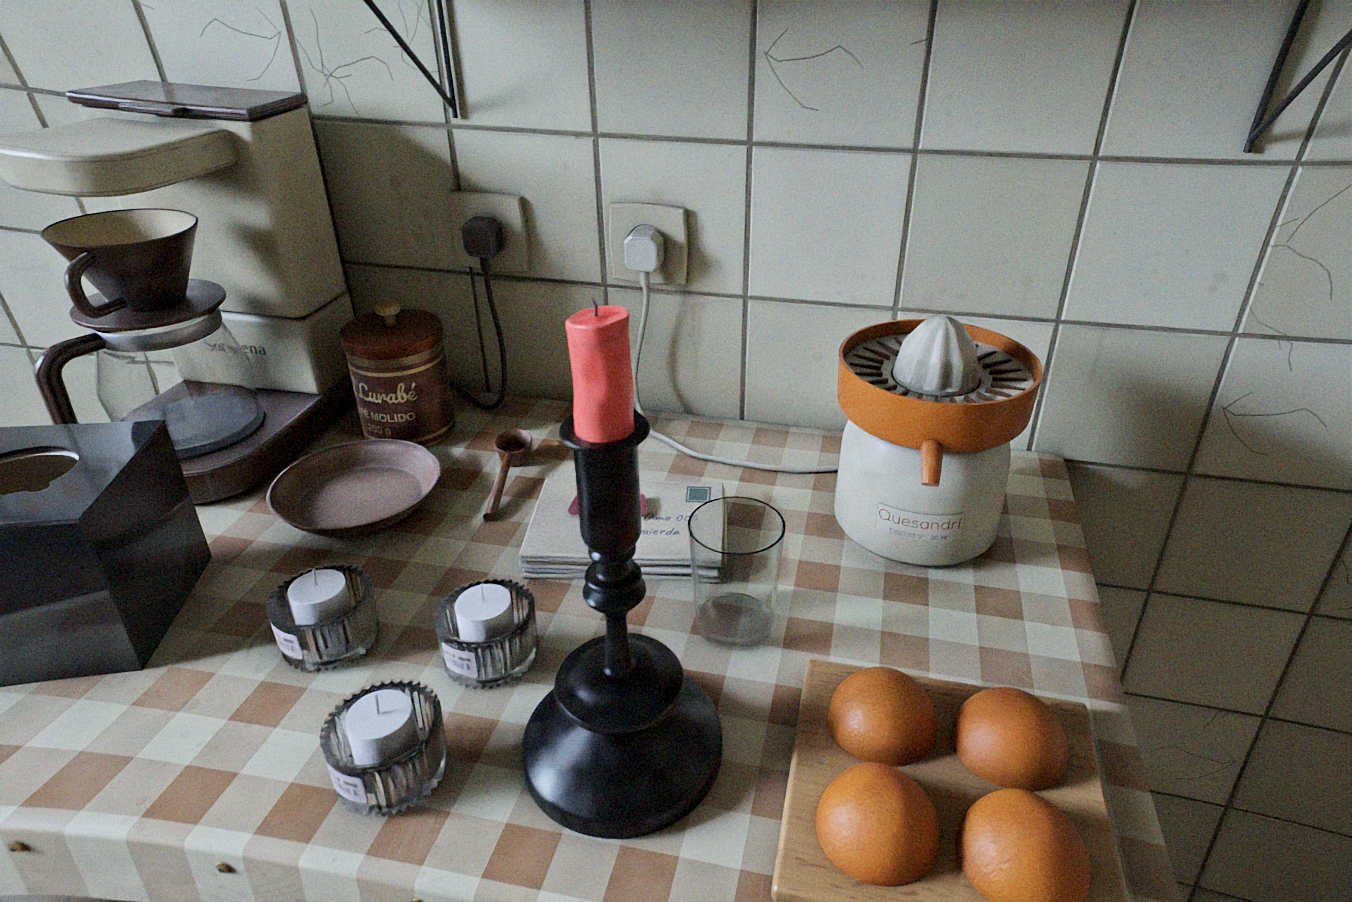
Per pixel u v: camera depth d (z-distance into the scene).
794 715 0.617
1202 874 1.163
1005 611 0.709
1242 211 0.770
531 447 0.890
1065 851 0.485
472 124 0.876
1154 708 1.049
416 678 0.647
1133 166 0.770
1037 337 0.861
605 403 0.445
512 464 0.885
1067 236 0.810
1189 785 1.095
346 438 0.936
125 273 0.755
